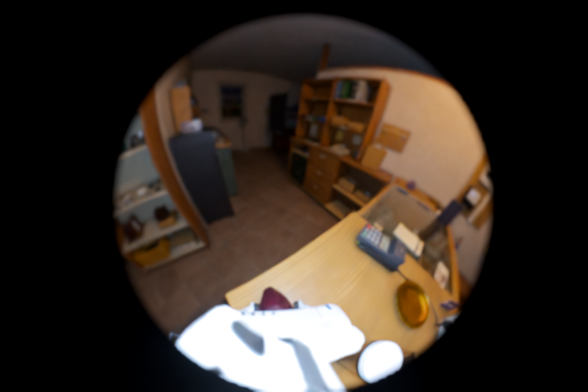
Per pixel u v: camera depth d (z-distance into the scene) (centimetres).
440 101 51.5
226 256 105.9
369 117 115.3
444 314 15.8
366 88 91.2
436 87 46.9
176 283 69.2
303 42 101.3
